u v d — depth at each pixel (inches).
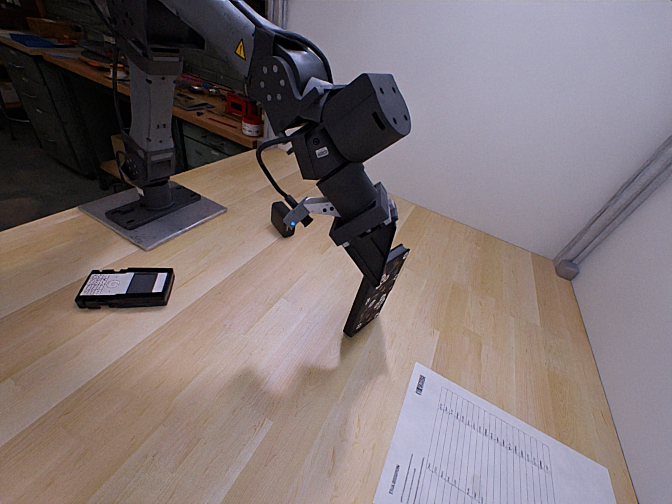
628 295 21.92
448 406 16.78
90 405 13.31
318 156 12.00
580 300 27.13
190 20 12.47
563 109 25.84
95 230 21.99
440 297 24.05
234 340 17.28
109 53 59.52
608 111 24.58
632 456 16.15
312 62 11.38
